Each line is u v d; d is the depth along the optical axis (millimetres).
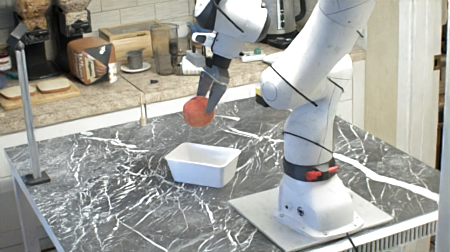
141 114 2485
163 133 2426
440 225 1530
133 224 1883
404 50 2760
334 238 1763
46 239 2658
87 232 1854
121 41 3005
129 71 2848
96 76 2718
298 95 1682
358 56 2993
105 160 2253
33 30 2822
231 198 1988
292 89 1669
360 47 3018
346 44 1642
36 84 2767
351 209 1787
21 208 2404
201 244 1778
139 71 2871
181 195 2018
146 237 1820
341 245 1744
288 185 1823
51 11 3057
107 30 3123
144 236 1825
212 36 1992
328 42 1635
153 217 1912
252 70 2822
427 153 2897
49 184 2117
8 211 2573
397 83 2865
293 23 3145
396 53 2832
